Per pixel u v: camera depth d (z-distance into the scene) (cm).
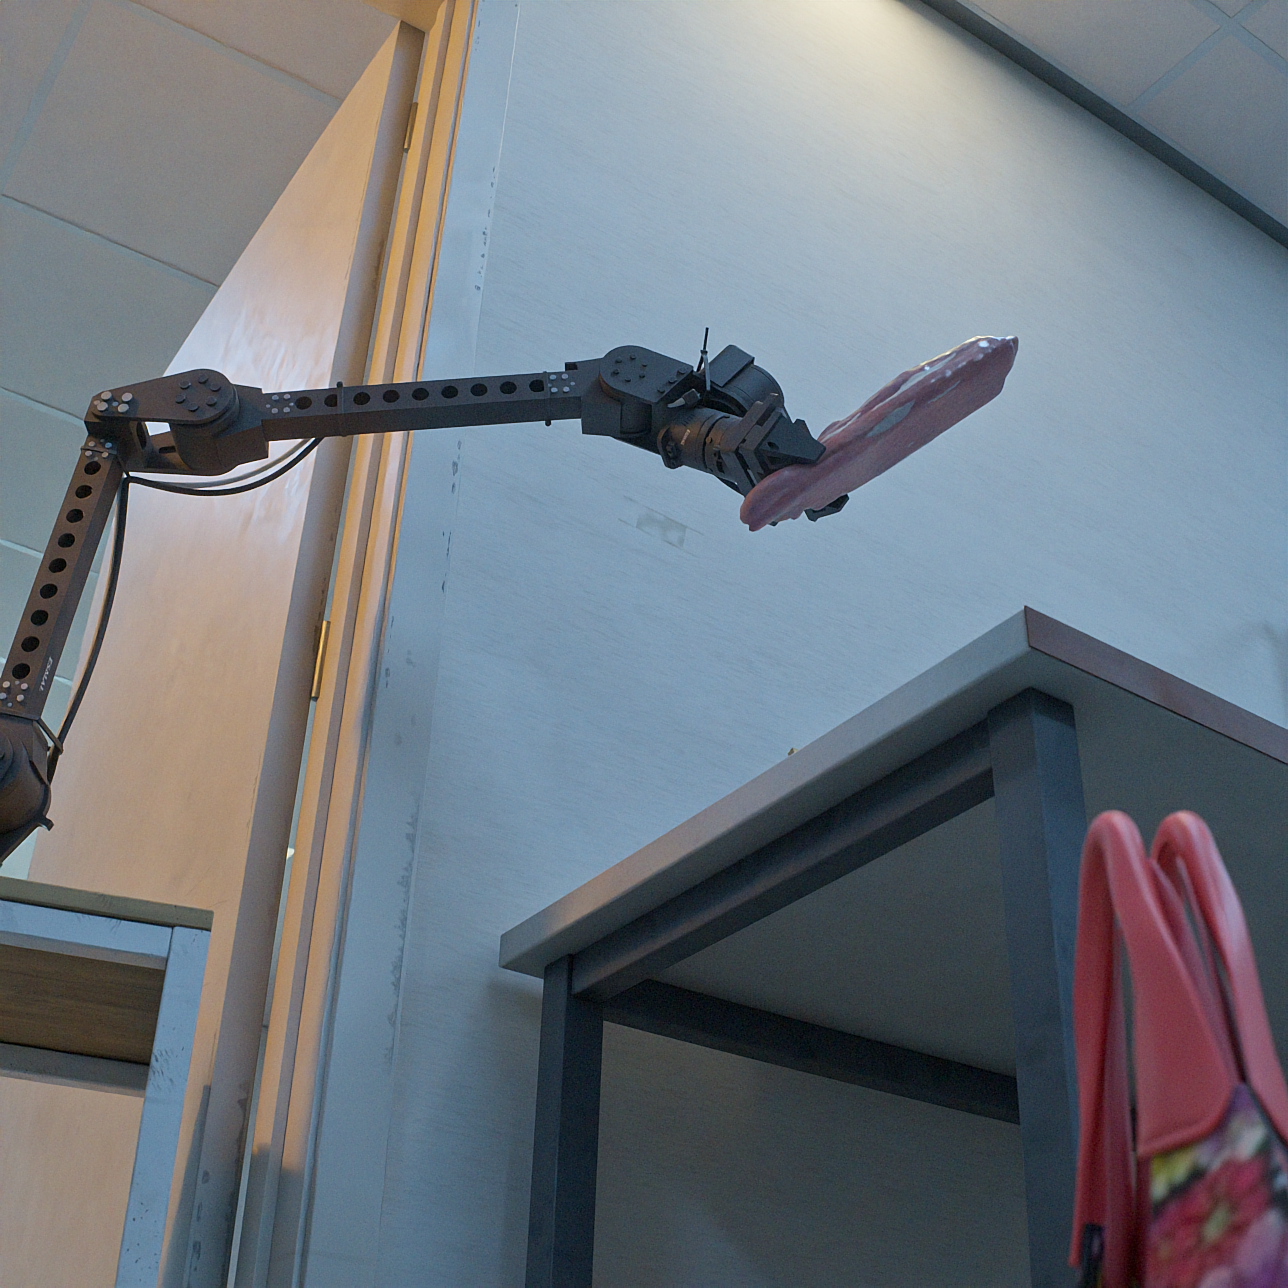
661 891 132.9
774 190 231.3
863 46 265.6
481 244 189.7
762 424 145.9
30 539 429.7
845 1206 159.9
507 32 210.9
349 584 166.1
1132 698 106.2
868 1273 157.8
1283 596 262.9
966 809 111.4
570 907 140.0
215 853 163.6
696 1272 147.3
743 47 244.4
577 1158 135.4
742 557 193.2
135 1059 140.4
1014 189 272.3
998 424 236.7
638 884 132.1
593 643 174.2
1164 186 308.2
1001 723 106.3
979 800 110.3
